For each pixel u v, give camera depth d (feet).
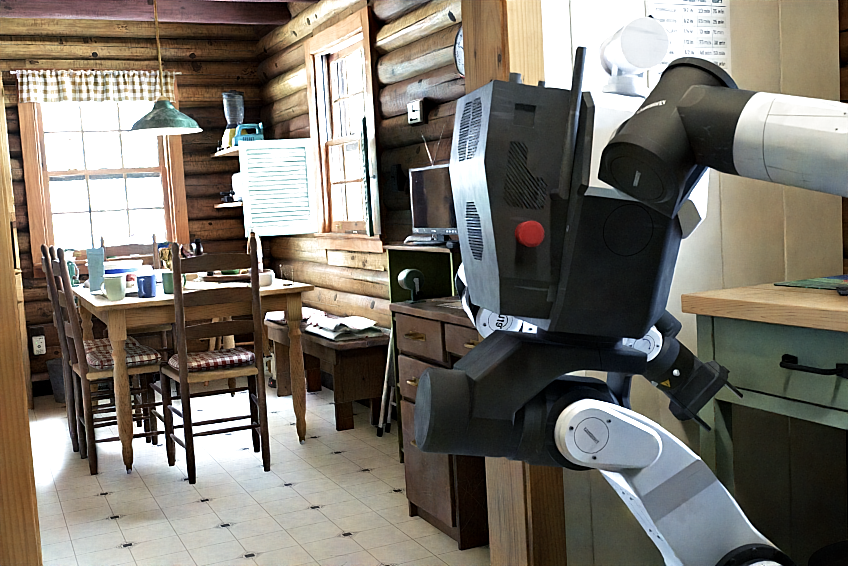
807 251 7.019
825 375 5.044
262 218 17.642
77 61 19.614
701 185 3.839
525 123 3.753
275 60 19.877
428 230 12.287
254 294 12.669
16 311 4.702
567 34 6.005
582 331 3.918
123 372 13.050
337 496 11.711
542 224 3.788
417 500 10.438
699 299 5.734
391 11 14.451
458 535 9.683
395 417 15.571
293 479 12.553
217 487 12.388
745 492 6.886
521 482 6.068
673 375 5.280
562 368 3.968
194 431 15.642
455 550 9.690
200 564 9.710
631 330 3.940
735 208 6.692
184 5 17.990
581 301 3.832
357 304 16.794
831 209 7.102
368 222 14.196
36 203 19.333
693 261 6.554
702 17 6.461
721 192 6.633
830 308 4.863
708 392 5.415
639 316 3.897
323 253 18.208
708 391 5.413
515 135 3.739
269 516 11.100
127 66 20.047
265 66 20.598
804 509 7.156
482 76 6.051
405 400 10.600
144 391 14.741
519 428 3.986
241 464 13.443
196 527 10.860
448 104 13.020
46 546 10.515
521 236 3.693
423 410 4.058
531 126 3.759
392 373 14.347
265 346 19.771
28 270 19.412
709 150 3.226
